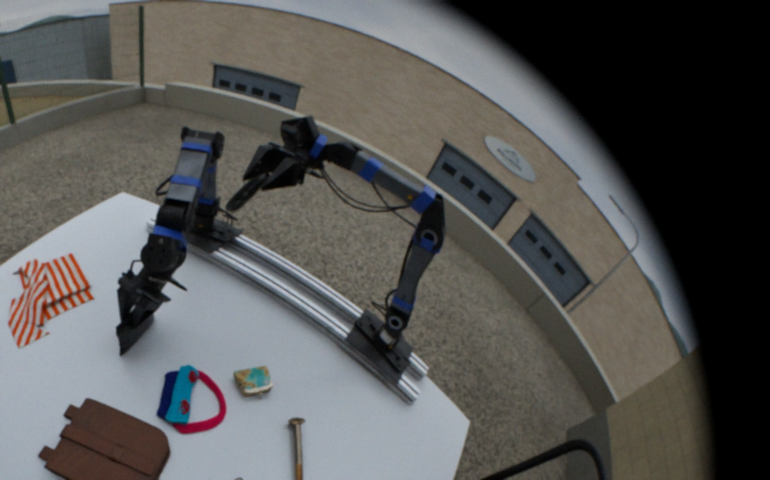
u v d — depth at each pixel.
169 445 0.752
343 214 2.299
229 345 0.825
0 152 2.715
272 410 0.777
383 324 0.739
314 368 0.813
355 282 2.009
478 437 1.693
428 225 0.415
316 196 2.368
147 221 0.918
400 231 2.313
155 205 1.006
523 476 1.622
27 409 0.775
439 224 0.394
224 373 0.802
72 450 0.711
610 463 1.051
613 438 1.047
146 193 2.262
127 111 3.085
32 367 0.806
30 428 0.762
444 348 1.886
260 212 2.211
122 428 0.727
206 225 0.858
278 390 0.792
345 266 2.057
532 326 2.137
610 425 1.103
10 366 0.808
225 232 0.885
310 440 0.758
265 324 0.848
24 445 0.751
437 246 0.437
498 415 1.751
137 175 2.369
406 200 0.411
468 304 2.074
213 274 0.898
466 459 1.647
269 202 2.271
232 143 2.692
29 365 0.808
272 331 0.841
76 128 2.862
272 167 0.513
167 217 0.544
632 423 0.798
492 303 2.137
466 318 2.012
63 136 2.774
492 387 1.819
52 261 0.913
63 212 2.188
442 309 2.010
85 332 0.834
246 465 0.741
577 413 1.842
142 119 2.940
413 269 0.533
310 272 2.009
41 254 0.928
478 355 1.899
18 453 0.746
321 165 0.498
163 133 2.747
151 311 0.709
